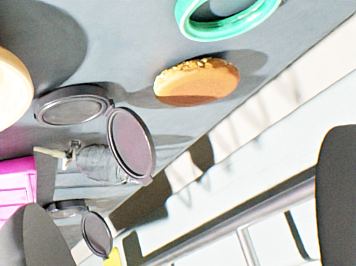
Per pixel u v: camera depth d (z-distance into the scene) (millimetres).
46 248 111
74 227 915
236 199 808
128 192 770
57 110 450
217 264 867
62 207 744
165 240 1023
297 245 699
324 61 672
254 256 660
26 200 652
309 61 694
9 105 404
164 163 673
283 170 712
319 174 69
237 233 677
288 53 452
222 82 437
